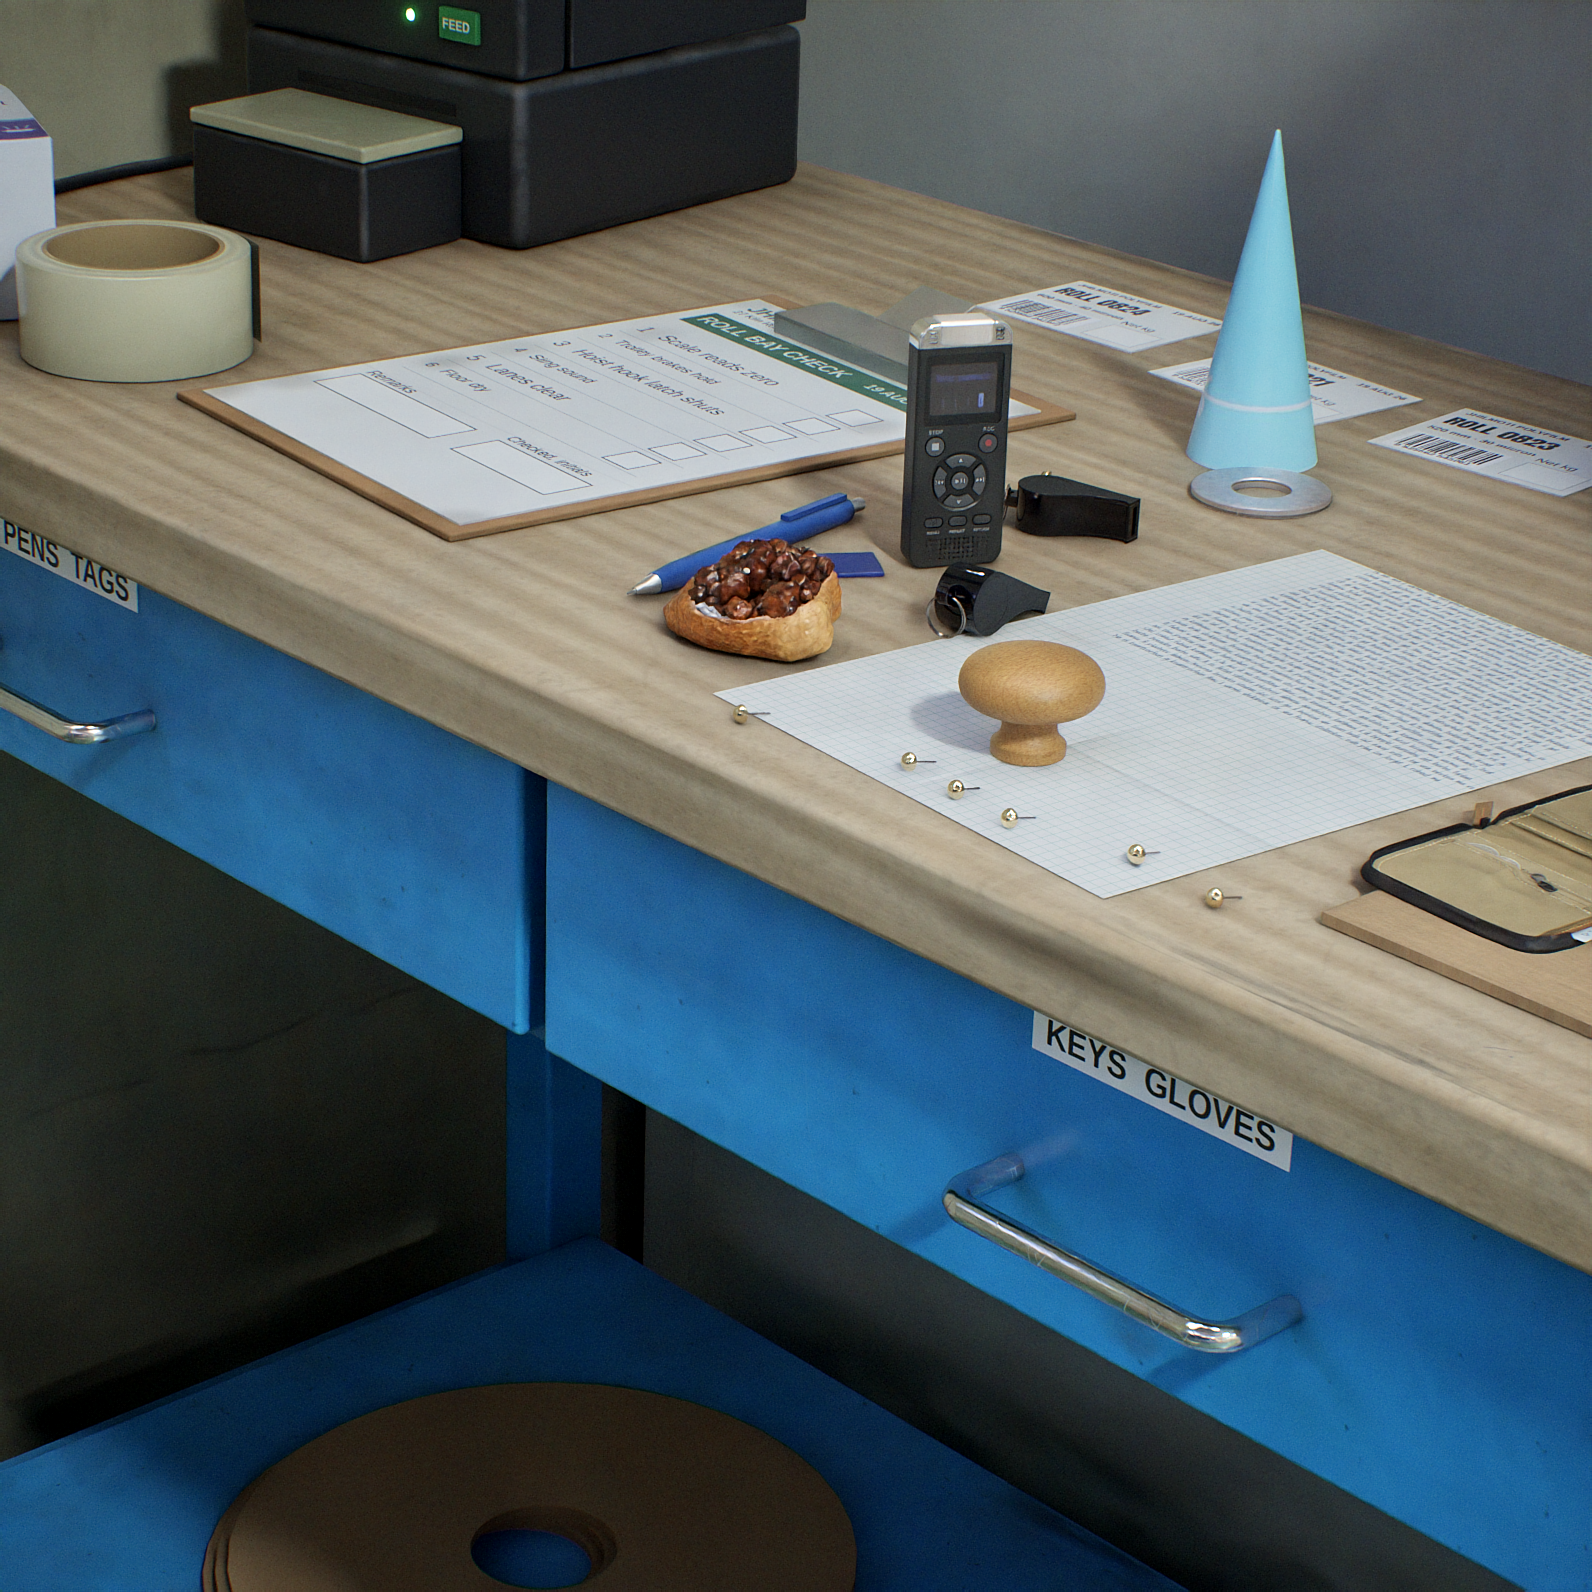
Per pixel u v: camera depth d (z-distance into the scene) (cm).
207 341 169.2
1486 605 147.0
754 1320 259.2
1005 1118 127.0
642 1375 228.7
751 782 128.7
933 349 145.4
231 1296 246.4
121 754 164.1
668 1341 232.4
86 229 173.8
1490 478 161.8
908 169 221.4
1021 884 121.3
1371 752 132.5
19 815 223.5
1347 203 197.9
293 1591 204.1
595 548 150.0
